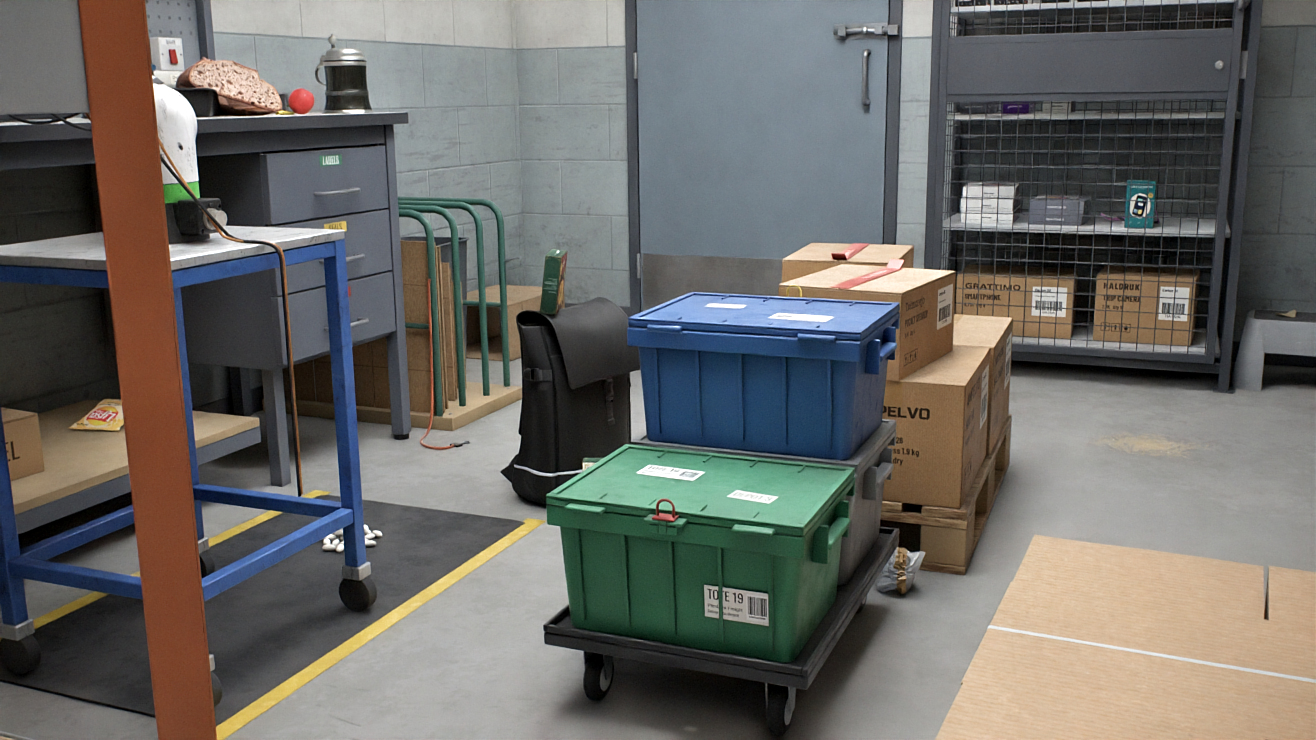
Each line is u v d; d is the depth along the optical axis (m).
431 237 3.466
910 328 2.452
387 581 2.453
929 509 2.454
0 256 1.887
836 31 4.588
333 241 2.154
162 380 0.570
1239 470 3.105
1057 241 4.471
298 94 3.050
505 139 5.114
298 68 3.893
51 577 1.992
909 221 4.662
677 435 2.122
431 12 4.551
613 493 1.875
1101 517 2.779
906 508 2.509
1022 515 2.799
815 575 1.844
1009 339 3.037
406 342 3.599
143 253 0.554
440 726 1.895
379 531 2.696
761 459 2.025
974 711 1.703
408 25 4.424
